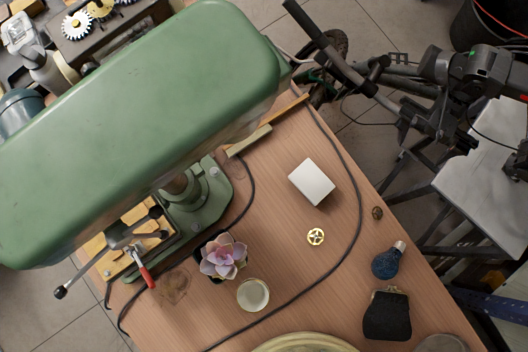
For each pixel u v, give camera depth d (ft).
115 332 6.381
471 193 3.358
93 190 1.480
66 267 6.516
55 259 1.588
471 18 6.015
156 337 3.223
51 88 2.989
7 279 6.482
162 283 3.280
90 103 1.523
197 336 3.225
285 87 2.077
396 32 7.027
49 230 1.461
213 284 3.280
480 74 2.280
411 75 4.243
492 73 2.190
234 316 3.246
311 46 6.165
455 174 3.380
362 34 7.019
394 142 6.770
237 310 3.253
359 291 3.268
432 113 2.699
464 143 2.711
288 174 3.391
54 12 3.529
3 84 3.441
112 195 1.488
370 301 3.257
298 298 3.264
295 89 3.484
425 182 3.622
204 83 1.530
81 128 1.510
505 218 3.329
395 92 6.881
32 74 2.841
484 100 3.813
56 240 1.470
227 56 1.543
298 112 3.458
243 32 1.556
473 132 3.426
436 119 2.476
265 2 7.101
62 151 1.499
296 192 3.373
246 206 3.343
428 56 2.474
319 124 3.425
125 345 6.354
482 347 3.195
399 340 3.072
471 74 2.259
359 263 3.297
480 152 3.404
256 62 1.540
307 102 3.469
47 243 1.464
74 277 1.939
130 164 1.492
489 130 3.429
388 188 6.673
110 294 3.268
